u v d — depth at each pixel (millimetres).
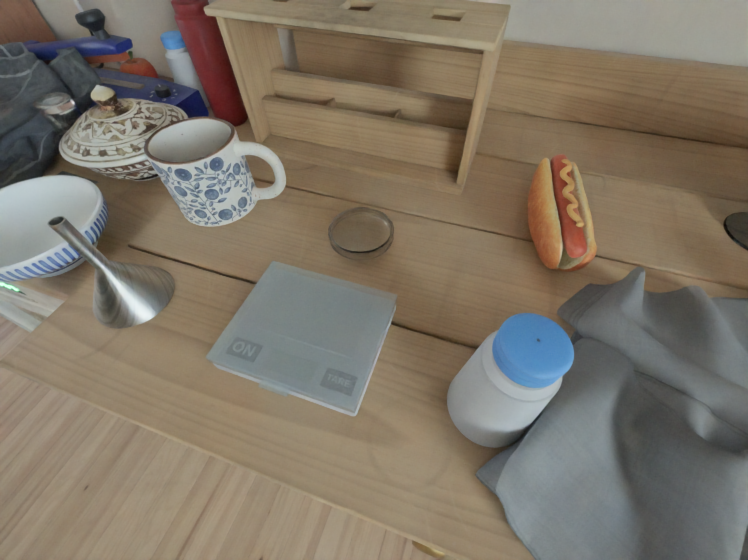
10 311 709
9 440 1083
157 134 346
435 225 380
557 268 333
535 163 452
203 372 278
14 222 407
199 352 288
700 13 412
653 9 422
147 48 700
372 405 261
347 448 243
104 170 438
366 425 252
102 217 383
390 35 296
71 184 418
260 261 349
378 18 311
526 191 415
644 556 197
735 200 407
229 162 340
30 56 522
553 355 168
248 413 258
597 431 216
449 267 343
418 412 258
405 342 293
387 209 402
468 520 217
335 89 423
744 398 221
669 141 480
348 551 913
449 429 250
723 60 437
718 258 349
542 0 449
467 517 218
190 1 454
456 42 283
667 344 283
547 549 201
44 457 1053
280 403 262
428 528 215
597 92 473
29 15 679
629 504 209
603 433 218
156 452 1061
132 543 925
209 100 551
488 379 190
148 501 983
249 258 352
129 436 1089
